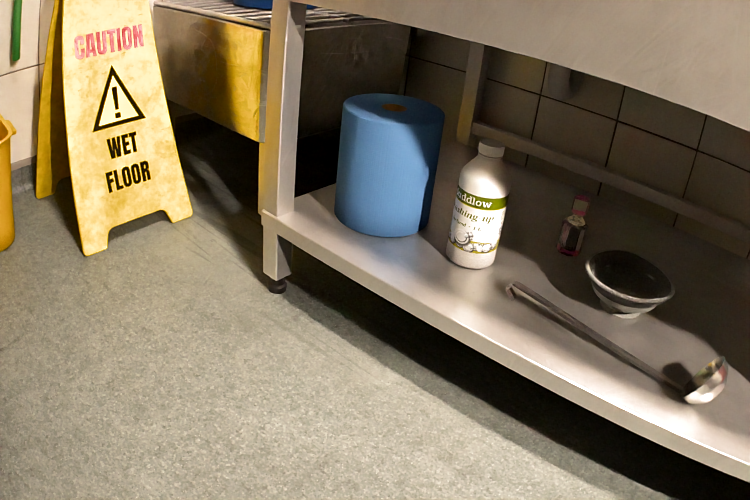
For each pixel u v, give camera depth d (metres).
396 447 0.755
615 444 0.781
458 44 1.428
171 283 1.030
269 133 0.923
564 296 0.851
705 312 0.838
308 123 1.212
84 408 0.701
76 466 0.595
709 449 0.559
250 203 1.366
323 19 1.163
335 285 1.104
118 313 0.920
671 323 0.804
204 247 1.162
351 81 1.265
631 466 0.736
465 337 0.765
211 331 0.927
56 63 1.063
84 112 1.017
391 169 0.900
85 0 0.971
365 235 0.953
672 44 0.488
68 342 0.820
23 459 0.561
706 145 1.094
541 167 1.376
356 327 0.995
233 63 1.134
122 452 0.649
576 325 0.755
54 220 1.158
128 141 1.113
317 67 1.163
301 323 0.985
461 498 0.680
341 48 1.195
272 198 0.965
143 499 0.586
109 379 0.772
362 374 0.887
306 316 1.005
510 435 0.795
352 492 0.672
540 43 0.579
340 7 0.741
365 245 0.923
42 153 1.168
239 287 1.054
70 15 0.949
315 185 1.501
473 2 0.615
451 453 0.754
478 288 0.848
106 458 0.629
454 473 0.720
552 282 0.884
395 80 1.391
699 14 0.460
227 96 1.182
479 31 0.622
